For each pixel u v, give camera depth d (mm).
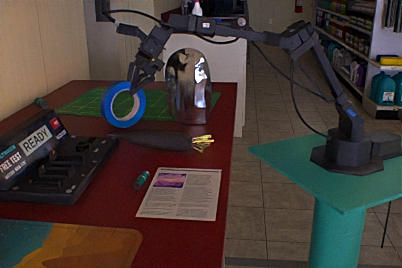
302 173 1089
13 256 524
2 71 1070
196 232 577
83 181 689
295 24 1044
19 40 1147
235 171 2760
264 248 1952
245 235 2056
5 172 663
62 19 1419
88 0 2976
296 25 1030
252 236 2047
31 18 1209
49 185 670
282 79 5381
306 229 2099
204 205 647
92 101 1222
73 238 562
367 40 4517
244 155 3015
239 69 3177
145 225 595
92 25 3038
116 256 524
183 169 773
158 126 1009
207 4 3790
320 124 3658
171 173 758
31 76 1221
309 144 1284
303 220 2180
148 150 864
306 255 1897
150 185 713
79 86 1417
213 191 690
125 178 740
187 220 607
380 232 2062
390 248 1934
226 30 989
